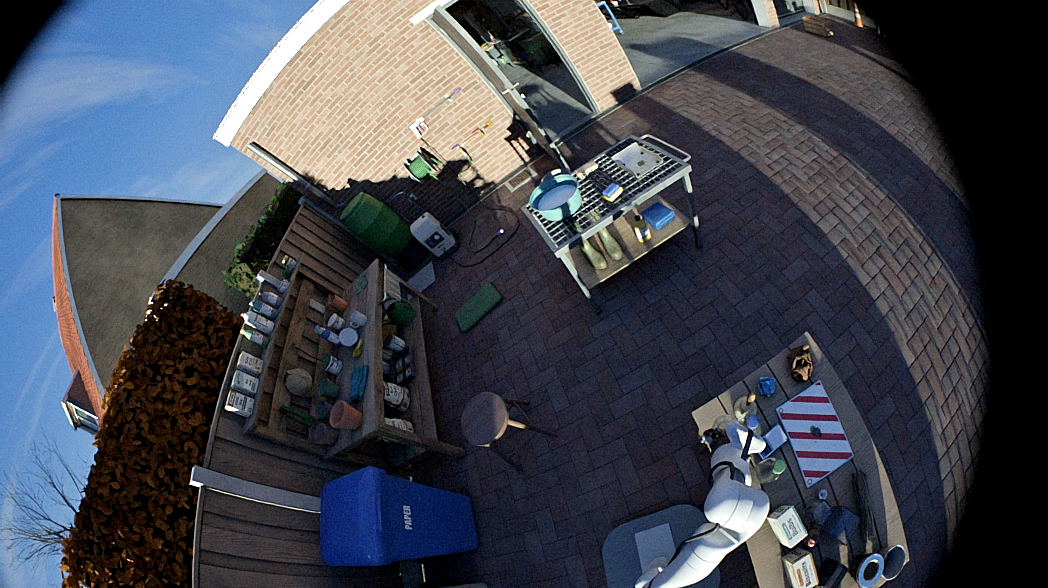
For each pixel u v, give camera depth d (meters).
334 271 3.019
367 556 1.123
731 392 0.770
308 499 1.577
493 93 2.622
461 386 2.445
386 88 2.423
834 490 0.400
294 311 2.231
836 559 0.296
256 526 1.262
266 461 1.531
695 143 1.818
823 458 0.464
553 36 2.100
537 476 1.733
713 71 1.854
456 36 1.795
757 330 1.188
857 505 0.316
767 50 1.312
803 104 1.039
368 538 1.167
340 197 3.301
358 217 3.077
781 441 0.583
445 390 2.539
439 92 2.554
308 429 1.841
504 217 3.050
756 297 1.236
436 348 2.840
